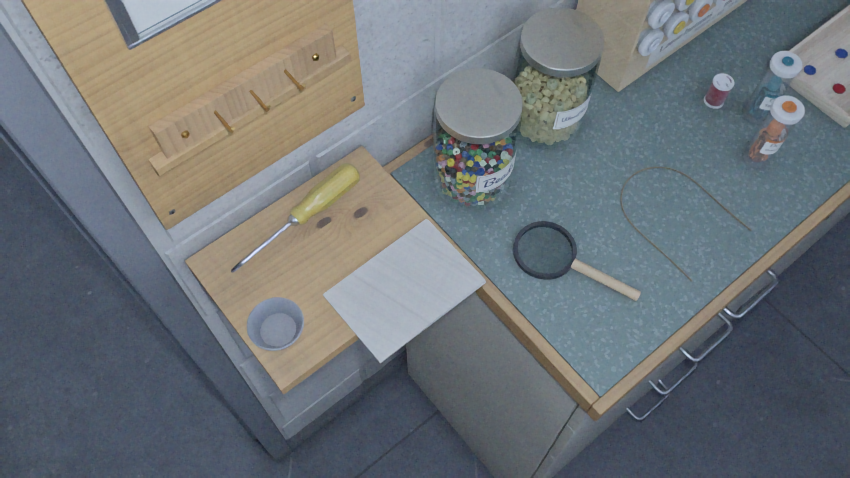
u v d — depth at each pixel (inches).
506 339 43.61
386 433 71.22
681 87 45.47
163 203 31.30
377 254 36.41
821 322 76.54
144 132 27.72
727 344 75.42
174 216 32.40
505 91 36.79
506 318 39.07
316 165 38.53
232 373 49.48
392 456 70.24
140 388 73.15
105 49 24.02
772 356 74.86
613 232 40.87
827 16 48.16
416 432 71.27
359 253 36.70
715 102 44.26
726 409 72.39
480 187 39.27
